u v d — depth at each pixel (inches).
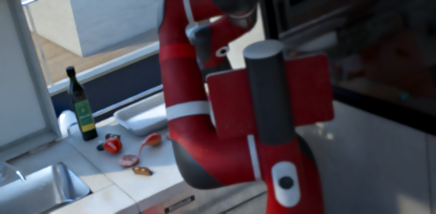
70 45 196.28
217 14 64.30
